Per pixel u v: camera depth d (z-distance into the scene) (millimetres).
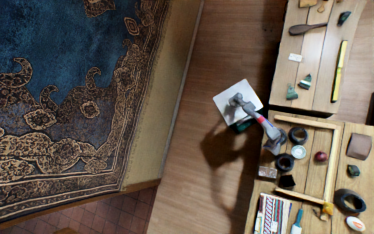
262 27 2705
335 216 1454
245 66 2689
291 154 1608
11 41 979
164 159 2789
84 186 1548
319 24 1620
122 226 2870
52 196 1317
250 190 2407
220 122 2667
